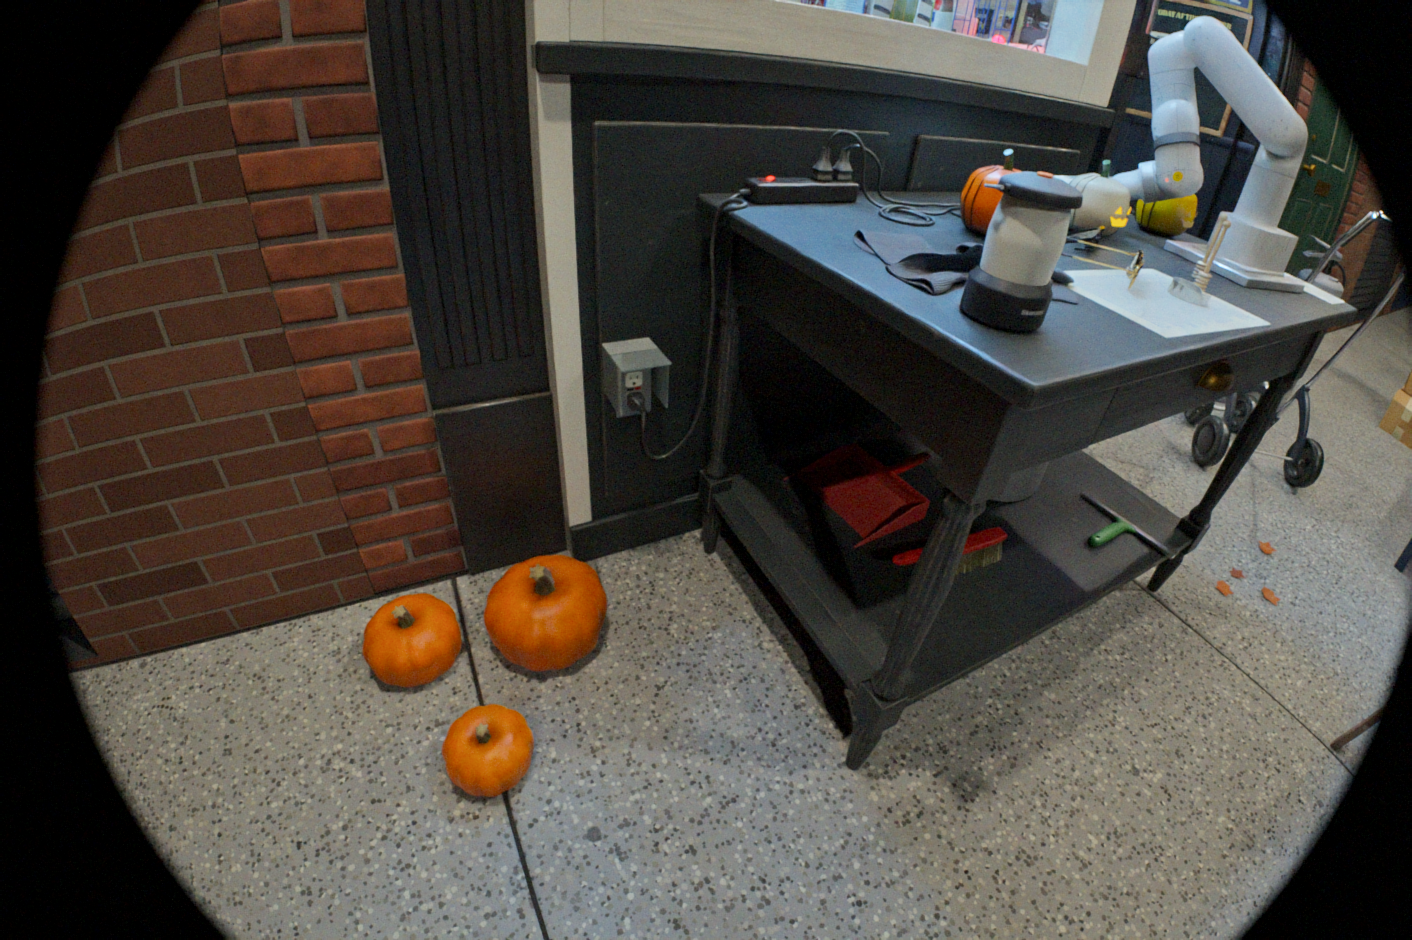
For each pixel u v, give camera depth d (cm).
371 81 77.4
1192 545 133.1
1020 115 127.0
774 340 128.3
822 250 79.1
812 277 76.8
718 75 91.9
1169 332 68.0
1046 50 135.4
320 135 77.6
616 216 98.0
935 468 146.5
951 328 60.8
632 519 137.4
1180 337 67.1
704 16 87.5
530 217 98.3
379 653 101.5
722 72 91.9
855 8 194.0
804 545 120.1
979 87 115.6
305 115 75.3
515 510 127.2
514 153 90.9
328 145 79.0
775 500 130.9
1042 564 121.6
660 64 87.0
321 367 95.0
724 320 109.1
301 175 79.1
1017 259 57.8
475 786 89.1
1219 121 207.9
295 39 69.8
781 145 104.5
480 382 110.1
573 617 109.0
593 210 96.8
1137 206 119.9
